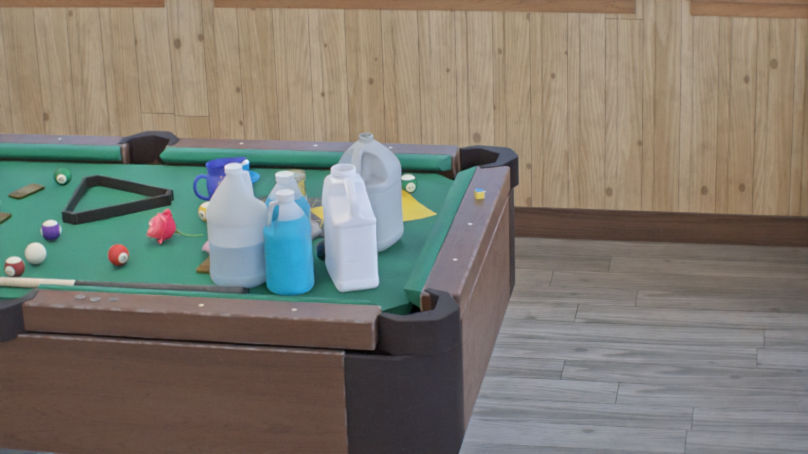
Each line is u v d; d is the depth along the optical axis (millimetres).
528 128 6711
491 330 4875
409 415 4231
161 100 6959
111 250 4632
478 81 6684
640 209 6739
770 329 5983
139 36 6881
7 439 4460
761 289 6300
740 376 5661
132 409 4353
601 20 6509
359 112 6822
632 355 5841
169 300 4319
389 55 6715
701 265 6527
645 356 5830
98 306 4300
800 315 6078
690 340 5929
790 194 6602
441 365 4244
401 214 4717
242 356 4240
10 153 5479
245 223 4415
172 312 4260
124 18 6867
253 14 6760
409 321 4154
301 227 4382
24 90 7058
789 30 6384
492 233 4825
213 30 6817
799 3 6315
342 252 4400
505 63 6640
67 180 5239
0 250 4792
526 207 6811
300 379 4232
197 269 4594
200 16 6804
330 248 4487
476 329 4593
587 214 6770
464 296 4372
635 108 6603
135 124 7017
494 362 5834
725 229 6684
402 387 4194
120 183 5193
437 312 4190
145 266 4650
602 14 6501
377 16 6669
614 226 6766
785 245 6660
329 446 4282
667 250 6675
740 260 6557
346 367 4197
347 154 4655
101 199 5139
